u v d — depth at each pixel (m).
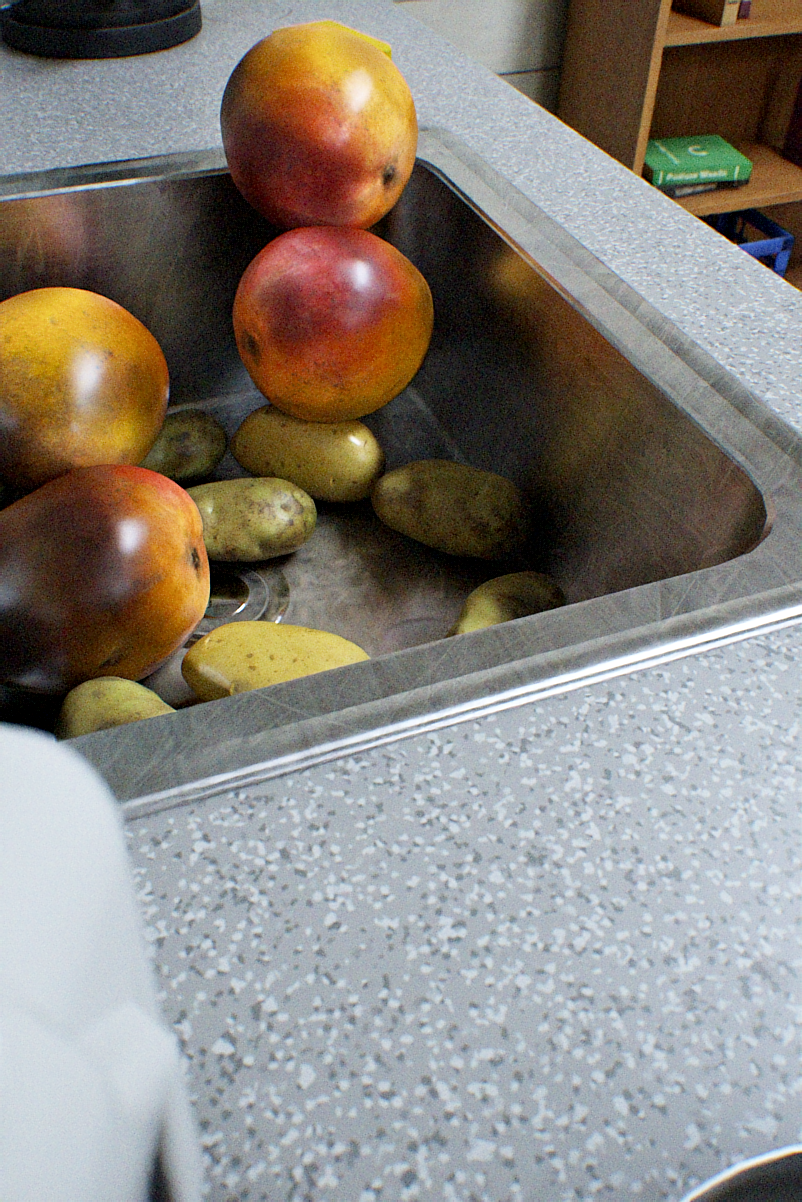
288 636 0.529
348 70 0.585
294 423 0.666
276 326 0.588
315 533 0.676
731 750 0.334
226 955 0.281
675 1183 0.240
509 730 0.339
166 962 0.279
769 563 0.398
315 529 0.679
